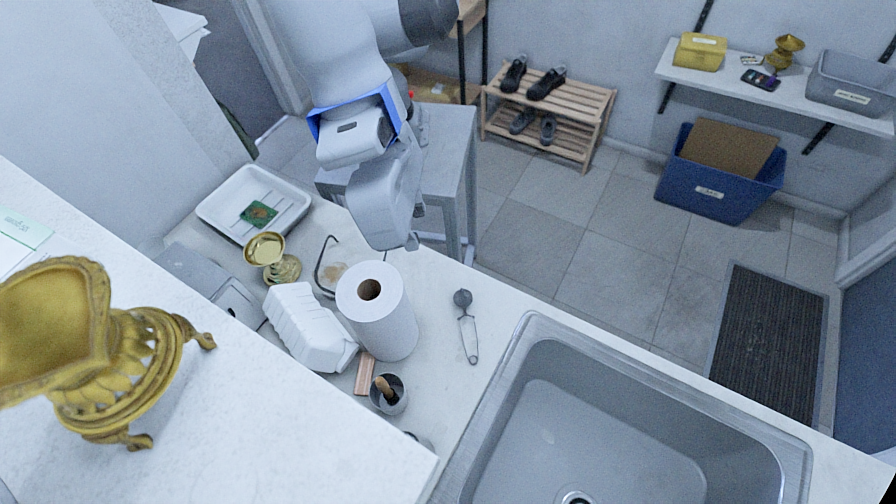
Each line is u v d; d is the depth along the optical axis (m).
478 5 2.033
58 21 0.772
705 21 1.684
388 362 0.885
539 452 0.978
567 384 1.017
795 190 2.010
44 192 0.496
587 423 1.005
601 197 2.209
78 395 0.261
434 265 1.014
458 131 1.258
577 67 2.151
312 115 0.411
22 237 0.367
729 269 1.896
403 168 0.481
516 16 2.117
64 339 0.266
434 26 0.424
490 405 0.814
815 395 1.559
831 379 1.591
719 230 2.028
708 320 1.772
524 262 2.020
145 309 0.330
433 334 0.913
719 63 1.590
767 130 1.872
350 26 0.361
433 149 1.221
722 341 1.710
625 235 2.059
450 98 2.501
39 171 0.840
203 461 0.307
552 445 0.984
